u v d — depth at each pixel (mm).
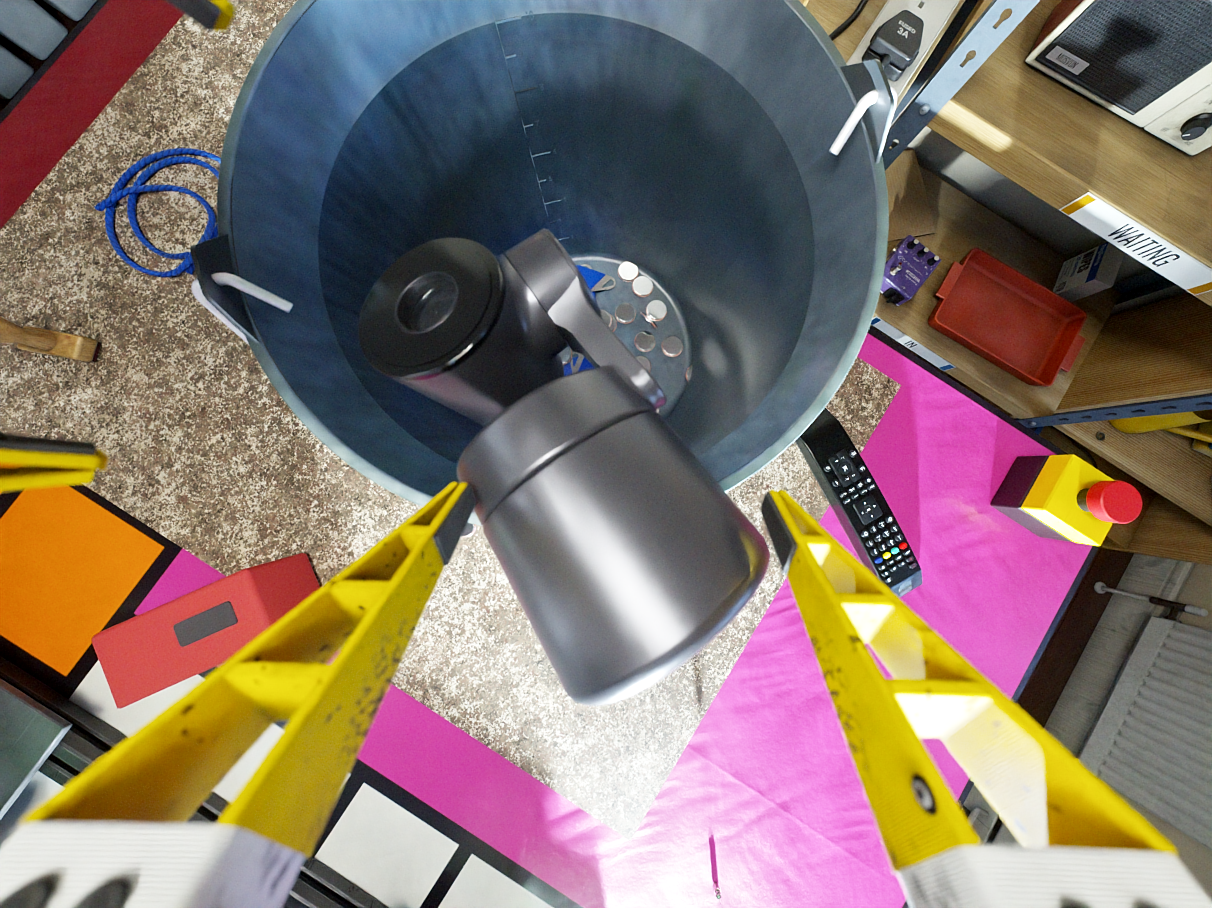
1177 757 1001
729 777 395
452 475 191
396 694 388
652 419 102
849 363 179
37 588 381
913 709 55
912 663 64
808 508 414
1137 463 968
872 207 187
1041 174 490
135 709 377
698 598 79
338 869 375
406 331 104
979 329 859
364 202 234
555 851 384
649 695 395
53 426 389
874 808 53
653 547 81
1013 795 52
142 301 400
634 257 406
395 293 110
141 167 407
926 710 55
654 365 411
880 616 67
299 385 173
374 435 185
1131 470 967
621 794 387
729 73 224
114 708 377
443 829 381
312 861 371
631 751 390
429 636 390
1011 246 880
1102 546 1337
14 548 383
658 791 389
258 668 53
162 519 387
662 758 391
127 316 399
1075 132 482
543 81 254
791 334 226
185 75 418
